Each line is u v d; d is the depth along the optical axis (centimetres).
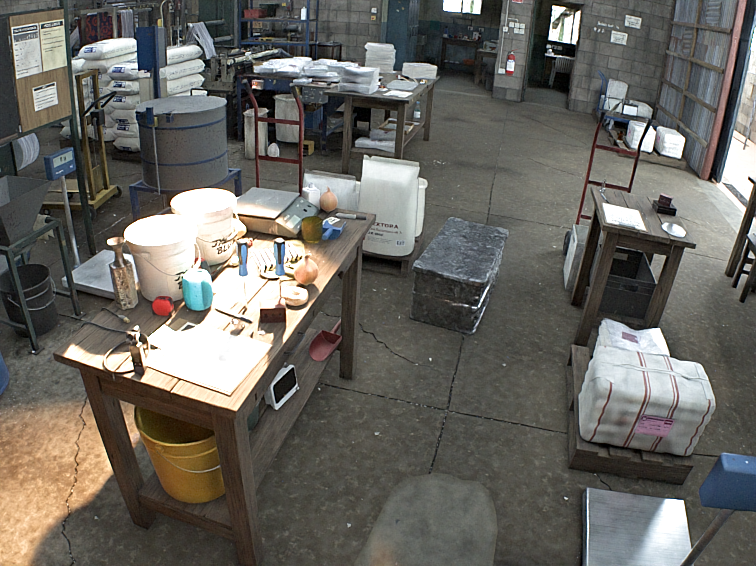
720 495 115.1
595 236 317.4
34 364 256.1
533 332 313.2
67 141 578.2
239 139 629.7
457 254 317.5
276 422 208.5
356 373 272.6
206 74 602.7
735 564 170.1
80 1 1377.4
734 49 559.6
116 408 155.7
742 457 113.7
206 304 160.6
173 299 164.4
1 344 267.0
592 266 326.3
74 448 211.3
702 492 120.0
